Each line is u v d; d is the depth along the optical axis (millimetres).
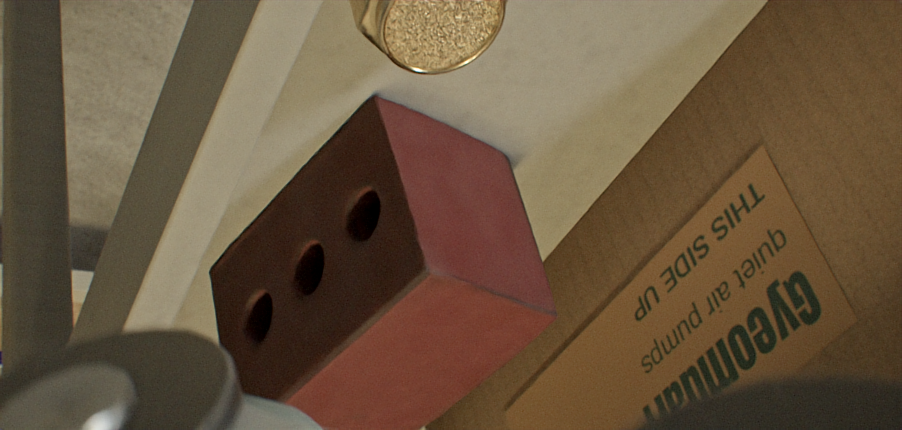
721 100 277
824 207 246
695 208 280
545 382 323
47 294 418
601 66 270
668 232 288
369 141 250
